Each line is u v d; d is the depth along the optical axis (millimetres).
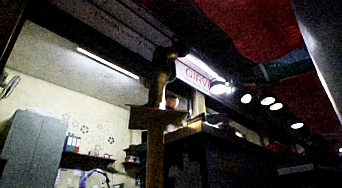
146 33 2935
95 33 2615
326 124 6531
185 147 1465
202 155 1341
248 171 1667
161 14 2877
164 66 1426
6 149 2975
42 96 4025
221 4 2639
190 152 1418
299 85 4434
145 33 2938
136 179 4879
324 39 212
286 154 2699
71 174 3914
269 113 5400
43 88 4090
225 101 4255
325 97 4925
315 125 6549
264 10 2717
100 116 4786
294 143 7159
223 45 3457
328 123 6437
